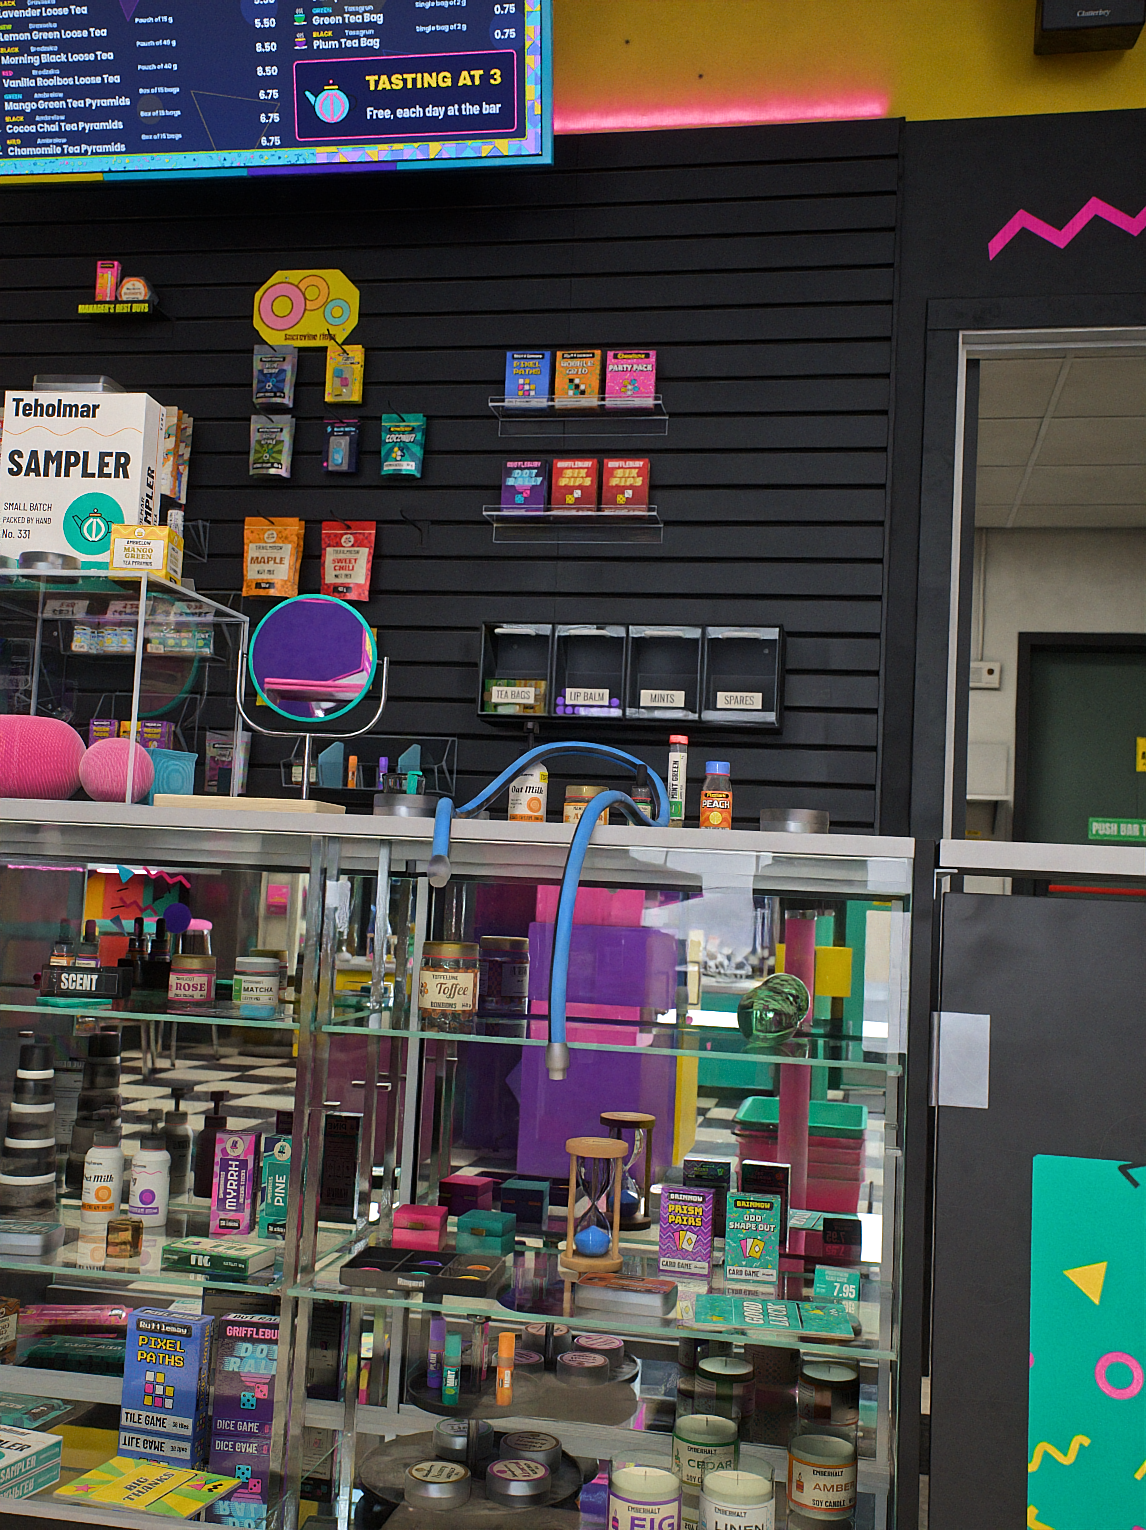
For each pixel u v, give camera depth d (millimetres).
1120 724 7008
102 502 1788
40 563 1675
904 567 3129
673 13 3327
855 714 3101
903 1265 1340
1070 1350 1312
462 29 3002
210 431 3424
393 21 3025
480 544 3282
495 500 3285
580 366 3213
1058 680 7076
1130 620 6825
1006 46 3185
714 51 3302
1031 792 7054
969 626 3228
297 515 3367
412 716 3276
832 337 3180
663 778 3179
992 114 3178
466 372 3323
